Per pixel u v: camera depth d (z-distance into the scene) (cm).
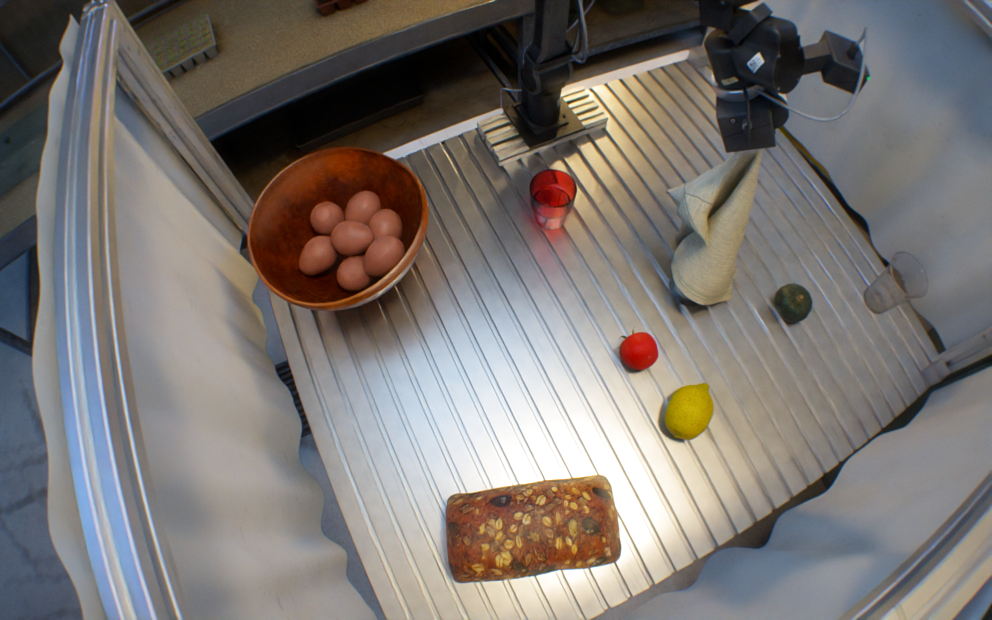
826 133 94.3
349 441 83.2
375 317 91.2
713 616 52.4
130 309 45.3
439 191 100.6
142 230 54.7
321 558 65.5
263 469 62.8
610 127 105.3
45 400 28.8
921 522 40.0
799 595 43.4
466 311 90.9
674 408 77.0
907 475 55.5
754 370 84.4
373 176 88.3
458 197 99.9
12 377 188.0
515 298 91.4
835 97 87.2
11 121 143.7
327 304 74.3
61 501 26.6
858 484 67.2
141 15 154.5
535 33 81.3
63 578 154.1
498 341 89.9
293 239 87.9
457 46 213.9
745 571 58.8
